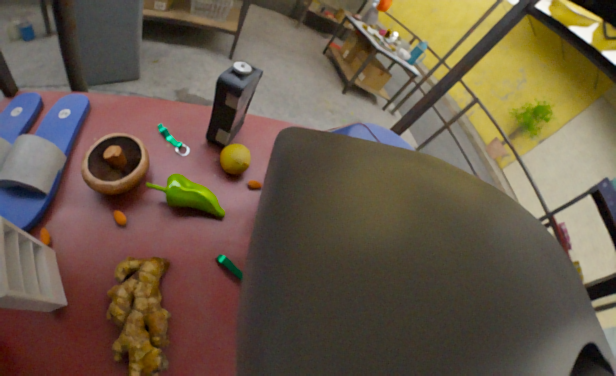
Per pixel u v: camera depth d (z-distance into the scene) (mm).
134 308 199
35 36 678
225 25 1248
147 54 1106
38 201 182
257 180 408
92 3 485
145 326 212
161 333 204
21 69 577
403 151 59
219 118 352
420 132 2482
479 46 357
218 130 371
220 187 366
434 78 5609
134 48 804
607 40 555
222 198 358
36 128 223
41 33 719
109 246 235
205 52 1372
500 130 1330
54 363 121
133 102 356
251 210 372
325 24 2877
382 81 1973
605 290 139
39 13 753
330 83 1957
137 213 277
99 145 254
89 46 634
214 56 1392
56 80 699
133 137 282
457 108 4811
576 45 173
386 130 361
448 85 452
